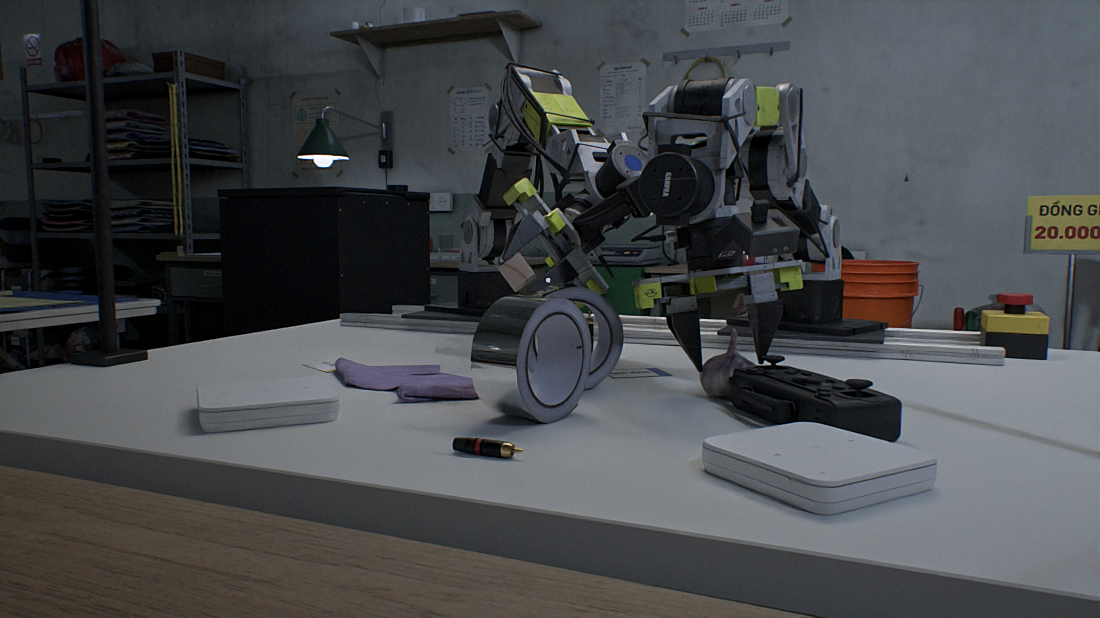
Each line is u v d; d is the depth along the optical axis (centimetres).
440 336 121.4
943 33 300.3
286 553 43.3
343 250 260.7
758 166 91.7
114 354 96.4
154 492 53.5
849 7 312.4
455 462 56.3
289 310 270.7
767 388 67.7
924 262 309.6
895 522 45.1
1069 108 286.6
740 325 113.3
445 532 49.6
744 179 93.2
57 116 500.8
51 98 502.0
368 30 374.8
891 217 312.9
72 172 500.5
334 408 68.2
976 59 296.7
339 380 86.4
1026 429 66.1
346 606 37.3
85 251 502.3
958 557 40.4
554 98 109.5
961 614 38.5
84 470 62.1
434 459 57.0
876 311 228.4
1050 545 42.1
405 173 401.9
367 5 402.0
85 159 494.7
